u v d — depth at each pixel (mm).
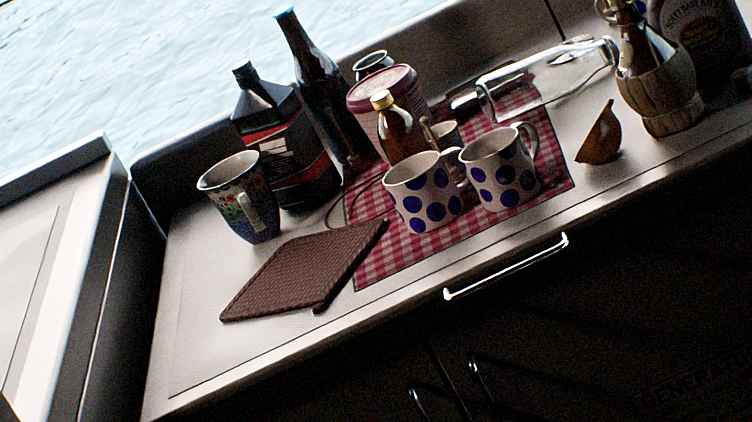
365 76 2838
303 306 2445
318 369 2367
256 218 2666
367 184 2745
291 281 2532
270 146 2744
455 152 2480
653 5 2420
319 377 2371
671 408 2411
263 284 2574
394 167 2510
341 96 2824
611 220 2312
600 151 2376
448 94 2864
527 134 2616
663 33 2428
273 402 2381
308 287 2481
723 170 2294
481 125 2736
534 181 2411
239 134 2759
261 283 2583
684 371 2392
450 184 2468
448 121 2628
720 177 2298
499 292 2340
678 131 2375
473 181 2413
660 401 2407
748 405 2415
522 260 2326
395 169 2510
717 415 2418
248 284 2604
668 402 2408
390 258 2459
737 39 2426
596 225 2314
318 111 2830
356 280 2449
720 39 2422
